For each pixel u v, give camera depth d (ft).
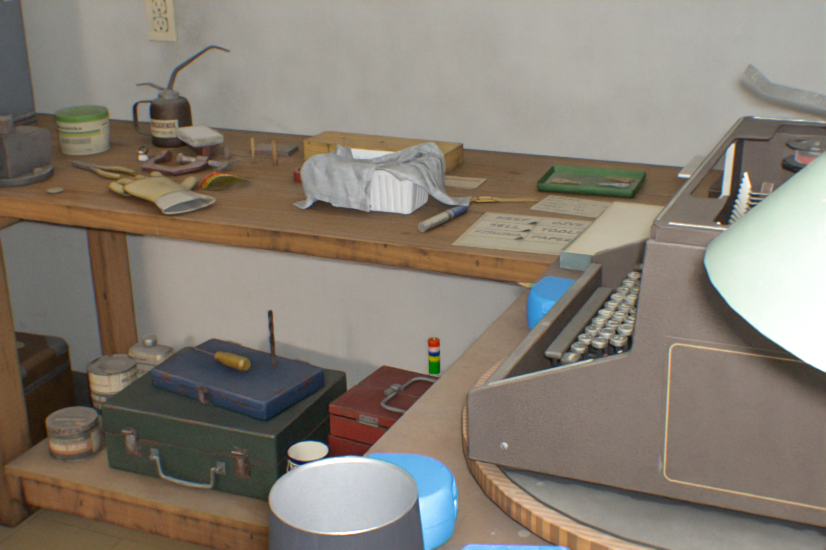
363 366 8.862
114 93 8.992
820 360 1.488
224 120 8.667
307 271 8.794
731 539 2.760
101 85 9.017
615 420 2.868
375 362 8.807
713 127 7.241
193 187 7.260
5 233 9.908
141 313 9.582
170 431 7.855
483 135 7.874
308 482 2.565
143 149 8.158
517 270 5.944
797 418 2.675
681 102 7.272
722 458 2.781
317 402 8.024
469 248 6.082
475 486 3.269
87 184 7.389
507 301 8.197
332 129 8.325
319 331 8.924
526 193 6.944
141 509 7.857
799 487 2.726
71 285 9.794
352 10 7.971
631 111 7.417
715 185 5.861
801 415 2.669
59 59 9.101
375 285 8.592
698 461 2.809
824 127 3.472
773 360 2.655
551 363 3.518
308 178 6.747
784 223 1.578
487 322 8.314
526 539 3.022
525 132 7.747
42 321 10.059
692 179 2.986
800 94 3.420
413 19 7.813
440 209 6.706
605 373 2.839
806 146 3.377
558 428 2.939
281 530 2.365
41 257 9.830
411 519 2.389
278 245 6.485
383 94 8.077
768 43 6.955
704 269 2.657
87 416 8.362
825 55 6.849
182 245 9.191
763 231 1.601
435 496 2.957
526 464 3.010
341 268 8.664
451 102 7.892
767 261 1.566
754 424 2.722
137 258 9.416
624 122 7.457
